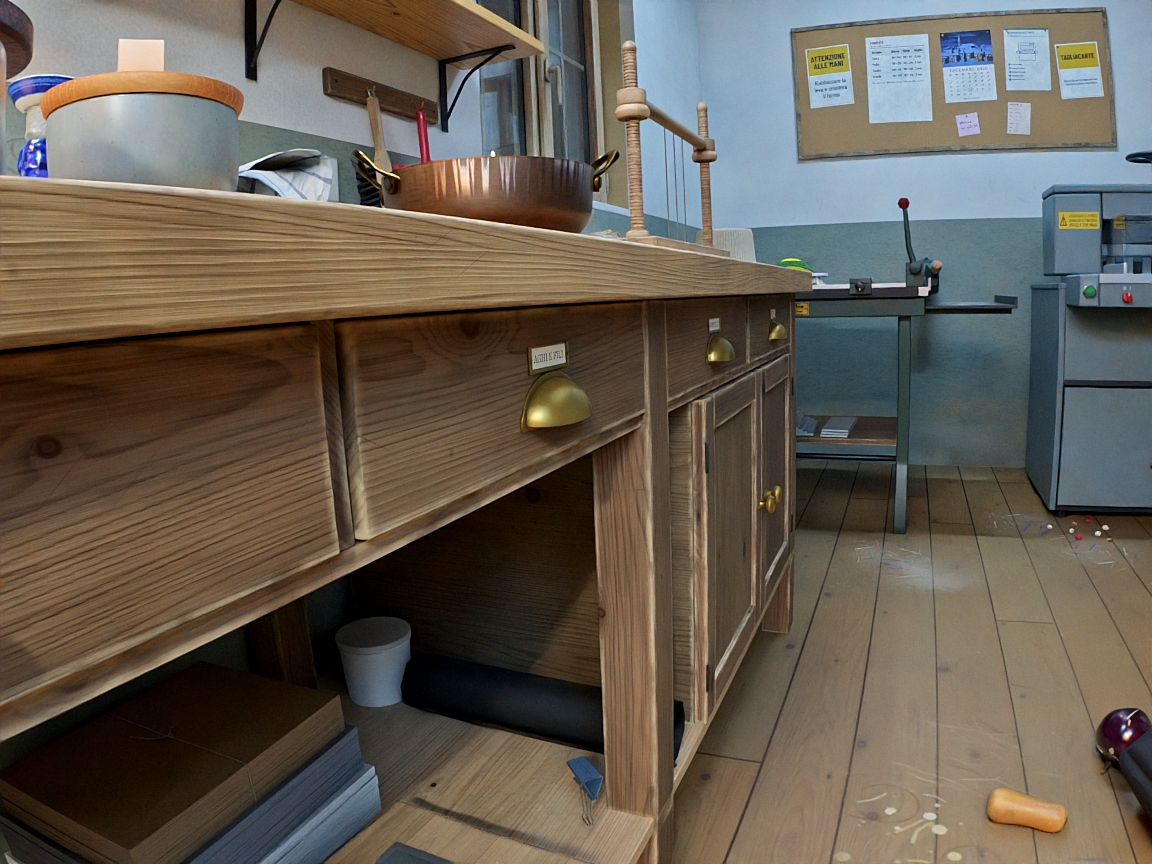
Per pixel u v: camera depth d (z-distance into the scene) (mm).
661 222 3113
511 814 910
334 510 373
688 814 1189
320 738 847
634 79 1255
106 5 884
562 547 1146
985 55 3100
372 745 1075
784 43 3483
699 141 1630
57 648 234
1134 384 2384
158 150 323
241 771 720
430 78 1608
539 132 2406
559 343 606
